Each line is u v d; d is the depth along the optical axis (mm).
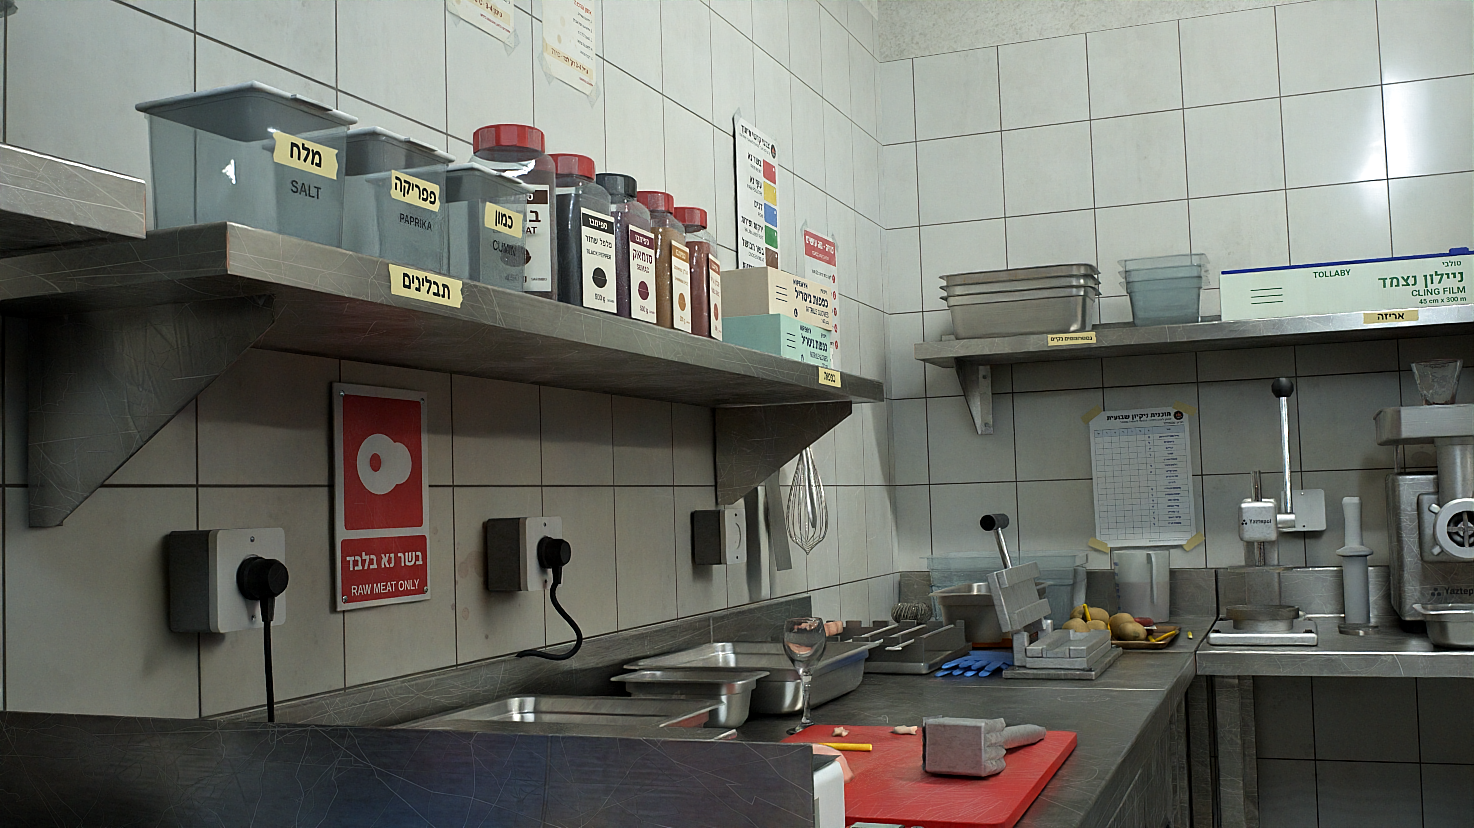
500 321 1199
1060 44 3208
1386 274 2745
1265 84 3039
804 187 2801
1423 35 2925
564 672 1750
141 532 1165
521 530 1628
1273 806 2971
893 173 3343
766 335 1936
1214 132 3074
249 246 914
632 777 687
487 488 1664
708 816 672
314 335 1223
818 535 2773
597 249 1529
